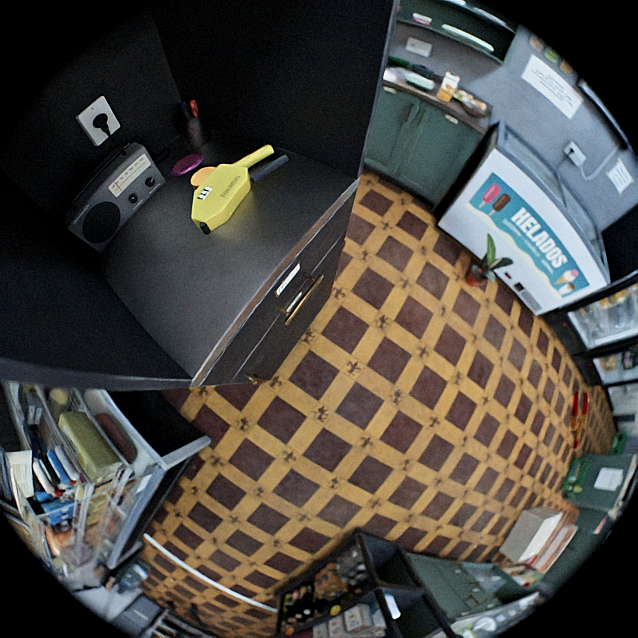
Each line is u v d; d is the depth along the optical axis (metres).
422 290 1.360
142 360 0.244
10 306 0.064
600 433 1.021
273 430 1.172
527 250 0.987
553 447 1.081
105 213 0.332
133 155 0.297
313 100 0.289
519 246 1.019
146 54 0.157
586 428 1.077
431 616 0.284
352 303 1.332
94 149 0.276
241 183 0.382
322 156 0.418
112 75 0.140
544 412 1.166
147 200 0.422
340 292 1.345
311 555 0.972
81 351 0.139
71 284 0.204
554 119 0.403
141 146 0.299
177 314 0.361
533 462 1.070
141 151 0.306
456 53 0.497
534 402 1.190
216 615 0.679
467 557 0.886
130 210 0.391
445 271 1.395
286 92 0.290
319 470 1.124
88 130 0.204
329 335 1.290
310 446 1.156
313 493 1.090
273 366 0.965
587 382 1.139
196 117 0.373
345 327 1.301
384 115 1.012
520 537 0.746
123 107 0.255
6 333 0.051
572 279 0.796
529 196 0.721
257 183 0.425
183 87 0.330
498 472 1.080
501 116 0.738
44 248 0.170
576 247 0.646
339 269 1.377
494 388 1.224
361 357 1.266
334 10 0.091
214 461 1.117
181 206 0.413
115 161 0.293
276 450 1.147
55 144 0.153
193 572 0.850
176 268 0.380
